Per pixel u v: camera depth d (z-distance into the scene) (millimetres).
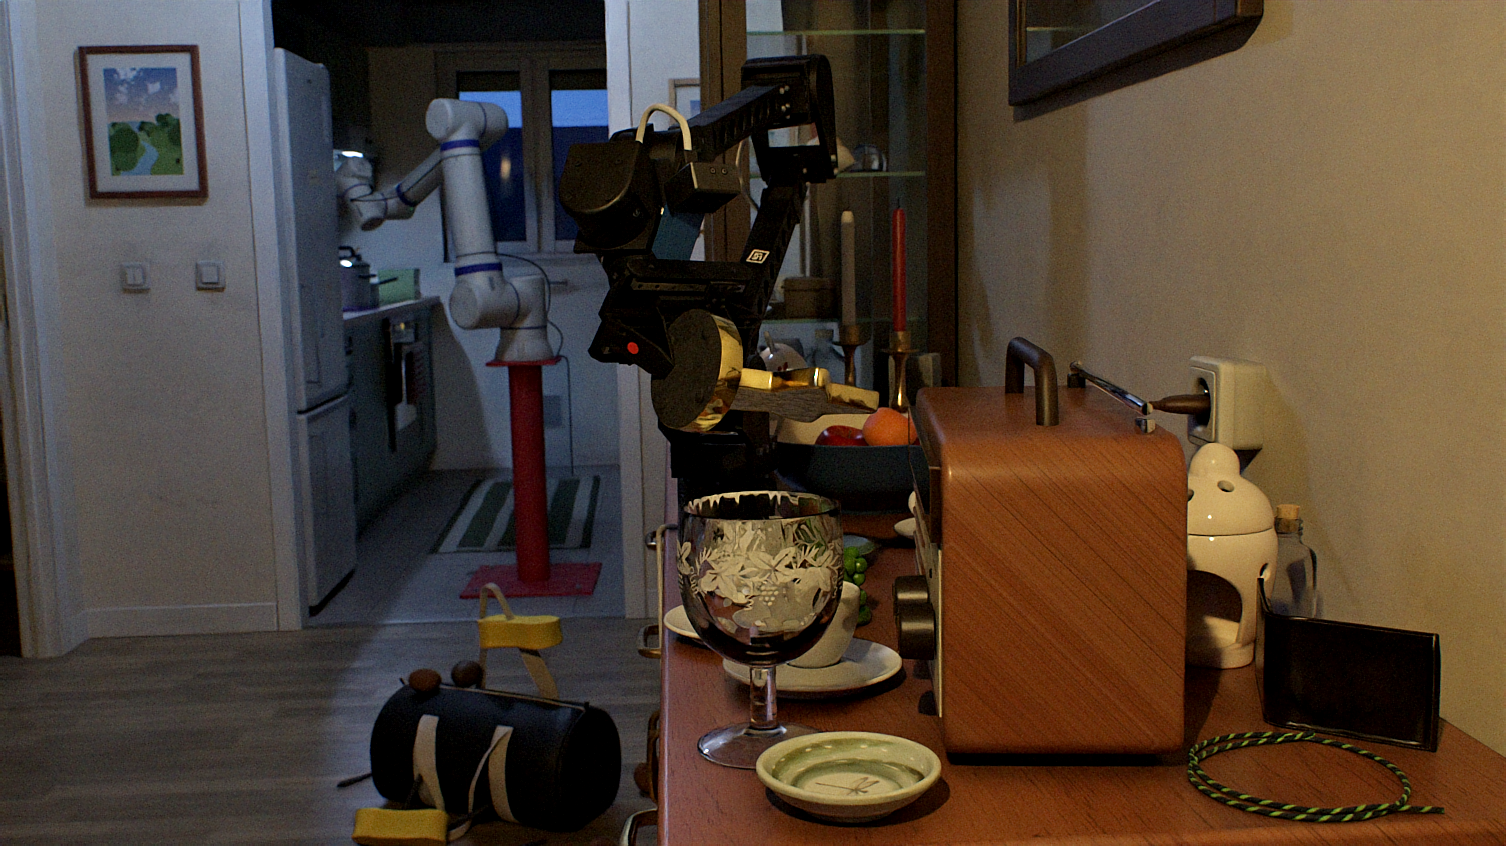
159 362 4331
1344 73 1010
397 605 4734
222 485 4387
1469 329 861
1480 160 844
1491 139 832
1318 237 1058
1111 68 1484
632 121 4316
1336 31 1021
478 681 3068
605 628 4398
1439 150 889
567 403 7565
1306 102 1072
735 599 785
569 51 7412
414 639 4322
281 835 2903
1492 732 849
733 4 2265
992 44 2094
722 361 1015
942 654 786
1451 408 883
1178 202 1347
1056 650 776
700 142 1200
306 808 3040
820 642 931
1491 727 850
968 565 773
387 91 7316
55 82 4213
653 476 4455
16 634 4479
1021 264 1958
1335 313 1035
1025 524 768
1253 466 1190
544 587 4879
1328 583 1058
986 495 768
